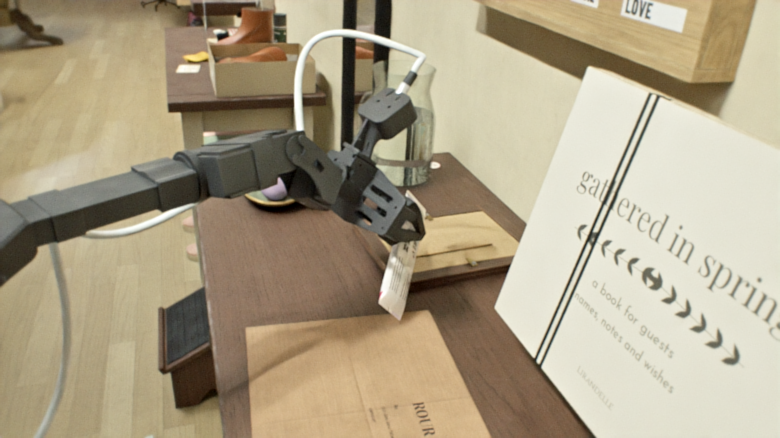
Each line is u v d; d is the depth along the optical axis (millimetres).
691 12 557
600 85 542
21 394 1824
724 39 558
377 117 637
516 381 648
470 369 661
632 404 471
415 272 801
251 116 2098
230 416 585
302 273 811
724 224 416
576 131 565
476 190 1070
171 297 2298
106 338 2072
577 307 539
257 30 2526
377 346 681
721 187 421
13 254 407
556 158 587
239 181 522
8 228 410
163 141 3686
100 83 4686
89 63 5188
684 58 571
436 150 1300
